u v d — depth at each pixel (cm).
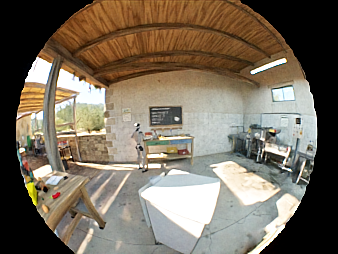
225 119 339.0
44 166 165.2
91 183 170.2
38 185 25.1
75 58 98.6
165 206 45.3
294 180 68.2
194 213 38.4
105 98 281.4
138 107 300.1
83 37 69.8
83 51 94.0
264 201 82.9
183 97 311.9
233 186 151.9
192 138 266.6
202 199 47.9
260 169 178.1
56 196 33.5
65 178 62.0
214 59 244.3
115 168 261.8
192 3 52.5
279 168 143.5
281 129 168.7
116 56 166.2
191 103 317.1
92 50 113.6
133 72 269.1
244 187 138.2
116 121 296.6
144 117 305.9
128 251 48.1
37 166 137.7
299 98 76.4
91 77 175.7
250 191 121.3
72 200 48.4
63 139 275.2
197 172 233.0
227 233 62.2
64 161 199.2
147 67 191.6
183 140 266.0
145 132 301.9
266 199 84.2
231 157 296.1
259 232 36.9
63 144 226.4
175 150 278.2
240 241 41.6
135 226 88.2
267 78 187.0
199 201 46.7
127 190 167.7
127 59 184.2
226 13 57.2
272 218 42.1
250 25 60.0
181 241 44.3
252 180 149.6
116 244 53.8
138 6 53.8
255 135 232.6
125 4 42.3
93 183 172.0
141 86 292.2
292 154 101.0
